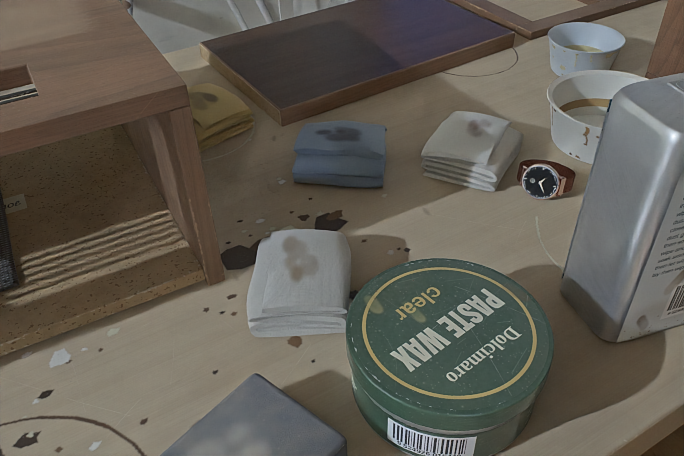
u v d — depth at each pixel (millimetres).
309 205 503
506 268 441
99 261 439
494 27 716
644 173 319
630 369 373
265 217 493
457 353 324
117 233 461
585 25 673
